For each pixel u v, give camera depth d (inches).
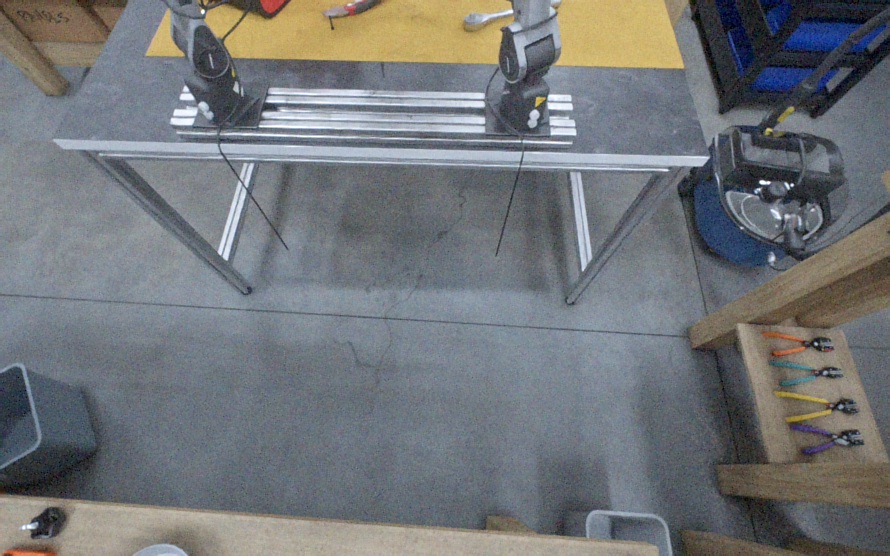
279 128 32.63
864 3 62.90
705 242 69.33
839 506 53.07
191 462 55.19
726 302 64.82
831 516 52.61
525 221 71.04
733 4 88.94
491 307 64.44
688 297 65.17
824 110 78.85
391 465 55.05
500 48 27.95
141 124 34.66
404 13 40.70
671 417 57.62
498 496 53.53
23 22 74.46
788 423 45.63
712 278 66.55
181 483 54.14
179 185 74.17
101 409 58.02
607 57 38.07
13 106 82.22
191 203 72.55
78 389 58.48
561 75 37.14
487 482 54.21
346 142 33.85
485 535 22.01
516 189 73.85
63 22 74.24
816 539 51.56
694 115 35.12
